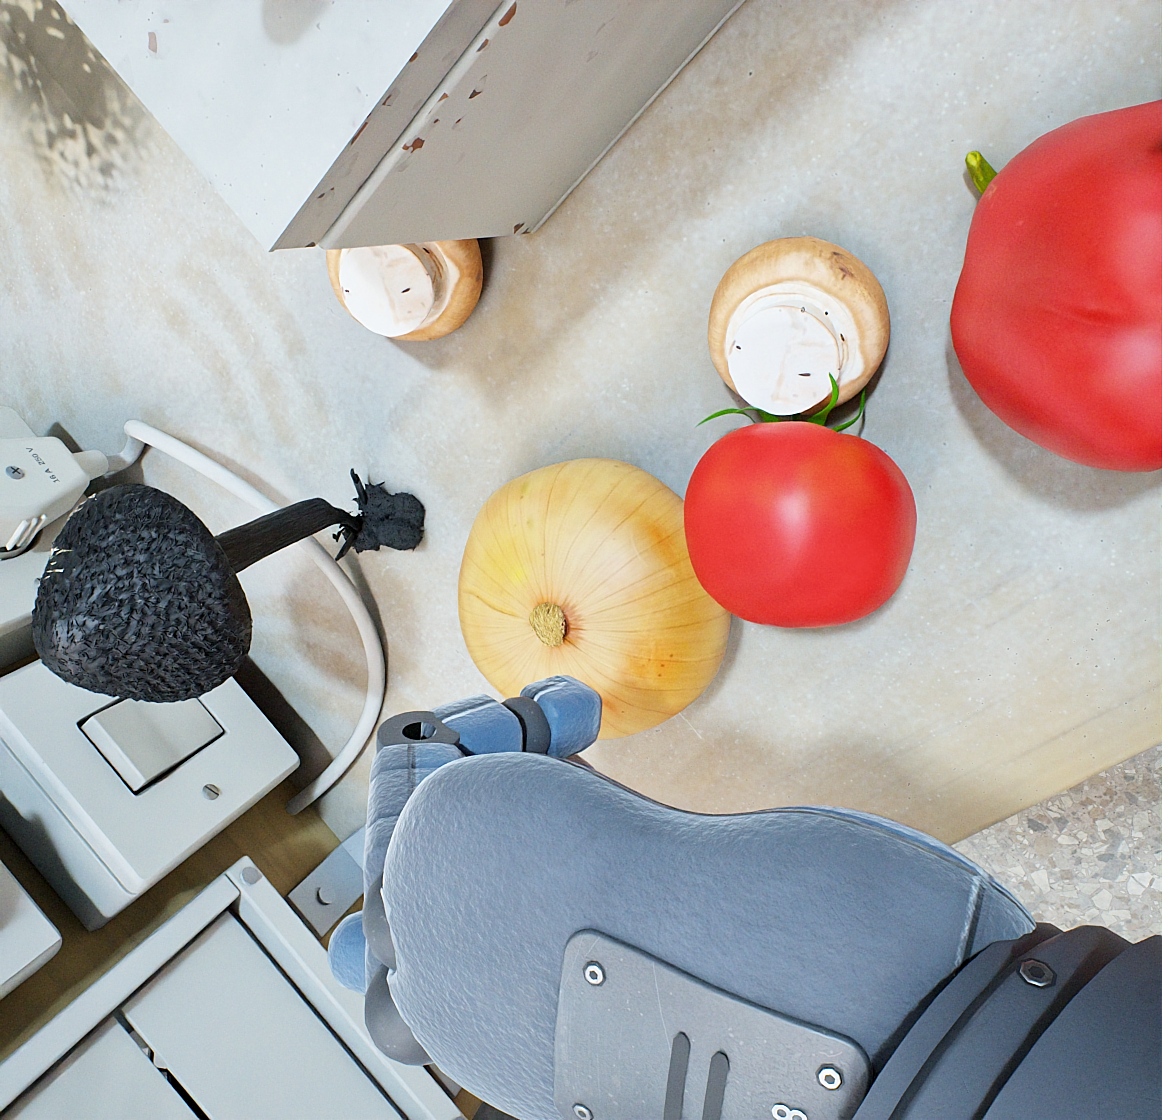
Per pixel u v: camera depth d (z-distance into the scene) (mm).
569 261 317
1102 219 196
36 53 370
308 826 434
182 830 348
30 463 360
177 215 369
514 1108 149
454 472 358
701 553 266
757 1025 119
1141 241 191
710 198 294
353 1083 365
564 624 288
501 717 205
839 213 282
